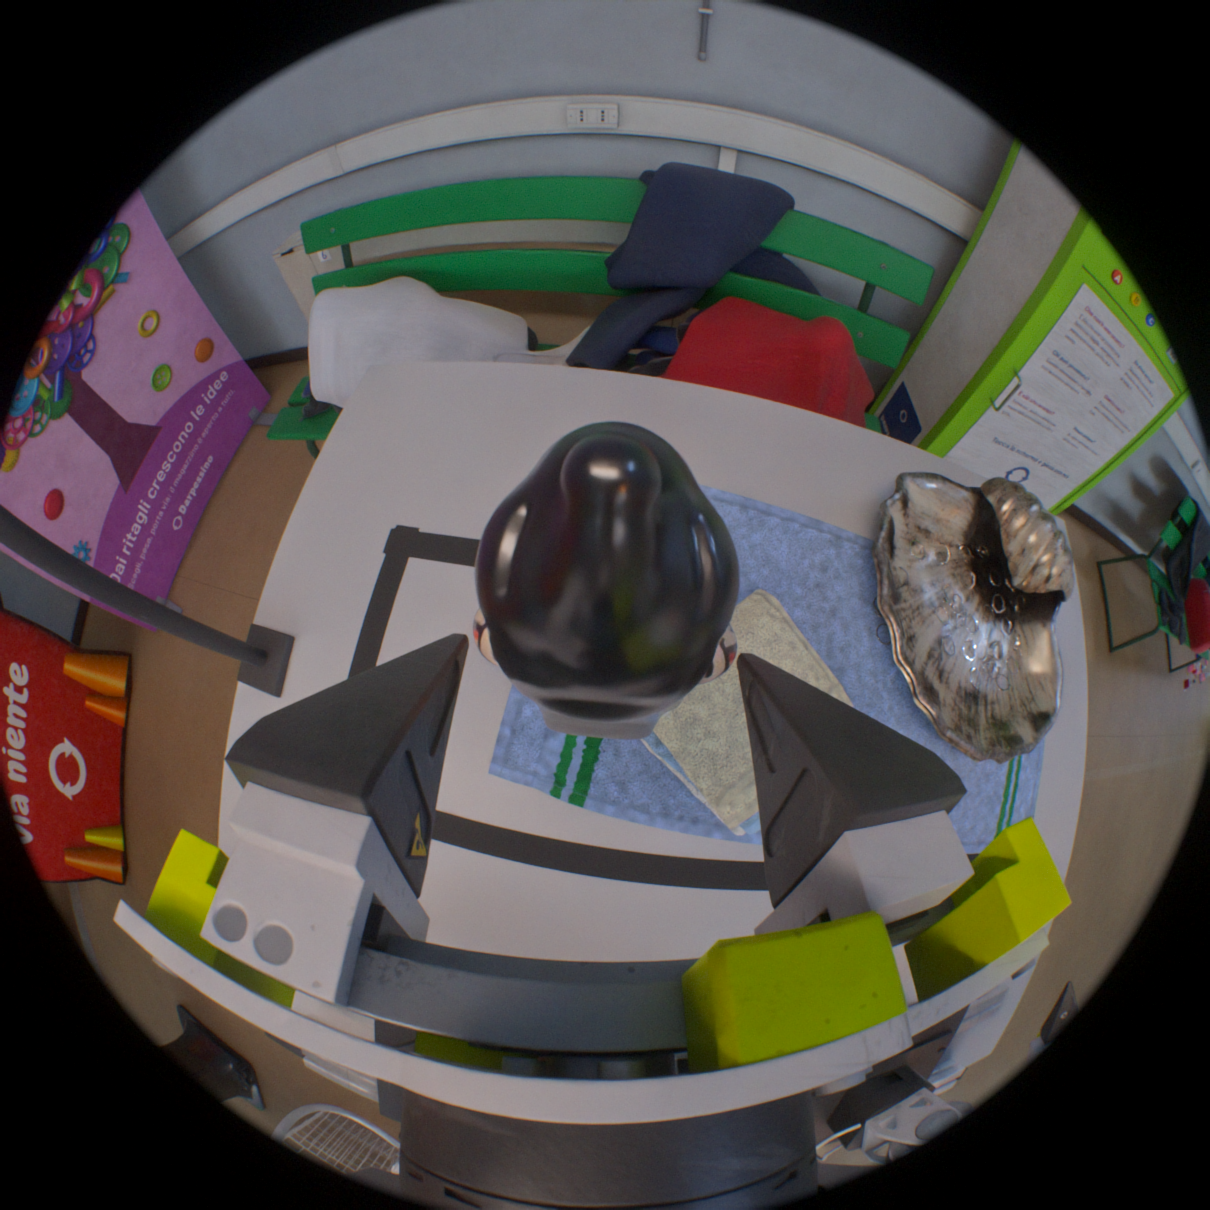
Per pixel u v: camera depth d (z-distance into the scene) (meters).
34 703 0.520
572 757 0.334
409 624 0.369
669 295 0.684
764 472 0.412
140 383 0.773
